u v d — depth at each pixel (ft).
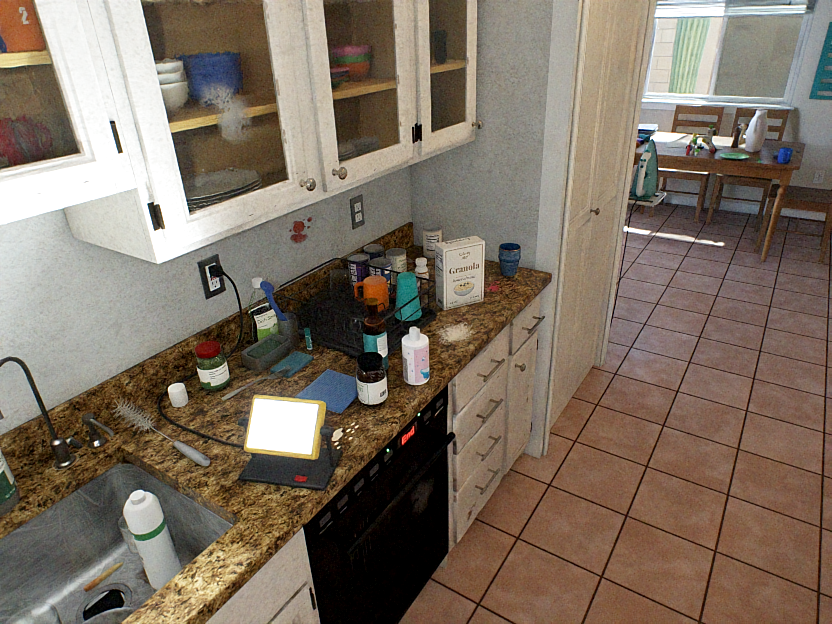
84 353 4.363
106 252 4.326
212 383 4.852
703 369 10.244
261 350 5.286
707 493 7.656
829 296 12.605
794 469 7.997
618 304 12.570
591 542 7.014
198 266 5.045
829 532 7.036
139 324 4.699
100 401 4.489
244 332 5.606
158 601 3.163
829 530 7.071
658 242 15.763
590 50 6.478
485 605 6.316
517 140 6.522
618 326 11.709
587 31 5.885
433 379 4.990
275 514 3.691
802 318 11.768
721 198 17.963
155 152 3.350
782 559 6.718
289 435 3.834
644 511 7.417
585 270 8.426
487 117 6.606
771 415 9.052
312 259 6.303
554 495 7.708
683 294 12.904
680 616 6.132
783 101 16.092
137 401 4.770
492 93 6.455
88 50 2.928
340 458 4.138
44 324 4.066
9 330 3.882
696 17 16.448
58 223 3.989
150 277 4.685
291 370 5.115
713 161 13.889
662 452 8.382
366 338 4.812
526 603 6.322
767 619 6.073
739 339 11.114
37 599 4.007
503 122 6.525
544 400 7.859
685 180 18.318
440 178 7.295
